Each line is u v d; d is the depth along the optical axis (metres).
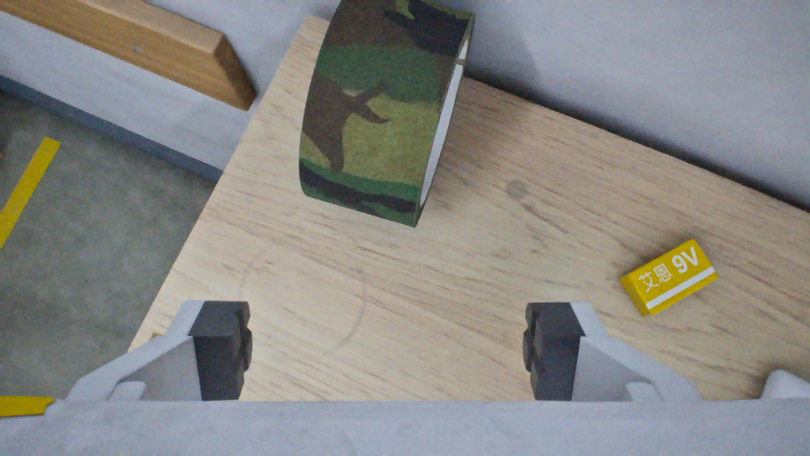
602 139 0.394
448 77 0.282
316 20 0.416
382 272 0.376
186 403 0.107
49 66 0.936
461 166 0.391
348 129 0.288
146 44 0.581
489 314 0.369
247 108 0.643
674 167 0.389
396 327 0.368
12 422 0.101
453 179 0.389
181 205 1.273
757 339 0.363
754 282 0.371
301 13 0.447
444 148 0.394
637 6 0.298
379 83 0.283
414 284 0.374
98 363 1.200
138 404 0.107
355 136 0.289
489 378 0.360
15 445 0.096
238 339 0.146
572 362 0.144
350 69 0.284
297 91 0.404
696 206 0.383
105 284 1.236
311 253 0.379
